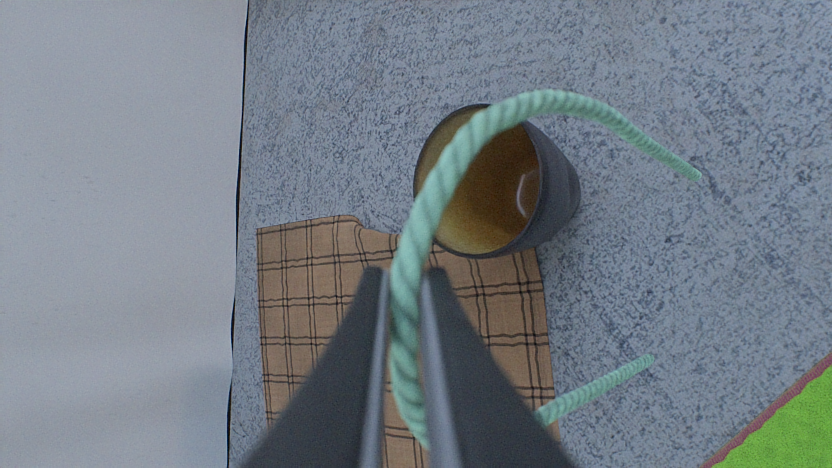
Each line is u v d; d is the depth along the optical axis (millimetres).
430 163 332
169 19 516
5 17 411
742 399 308
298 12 532
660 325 335
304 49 526
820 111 289
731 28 315
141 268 502
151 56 503
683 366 326
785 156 298
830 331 285
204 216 554
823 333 287
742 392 308
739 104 312
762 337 303
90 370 471
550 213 294
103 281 475
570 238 369
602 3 359
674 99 332
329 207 502
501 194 381
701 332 321
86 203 465
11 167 420
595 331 358
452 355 65
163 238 519
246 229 573
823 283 287
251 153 570
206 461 566
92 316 470
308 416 51
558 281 373
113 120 479
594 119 147
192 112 537
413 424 105
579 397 180
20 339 429
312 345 510
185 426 548
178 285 531
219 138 563
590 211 361
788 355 296
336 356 64
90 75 461
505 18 401
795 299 294
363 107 480
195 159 543
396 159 457
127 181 492
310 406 53
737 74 313
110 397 483
